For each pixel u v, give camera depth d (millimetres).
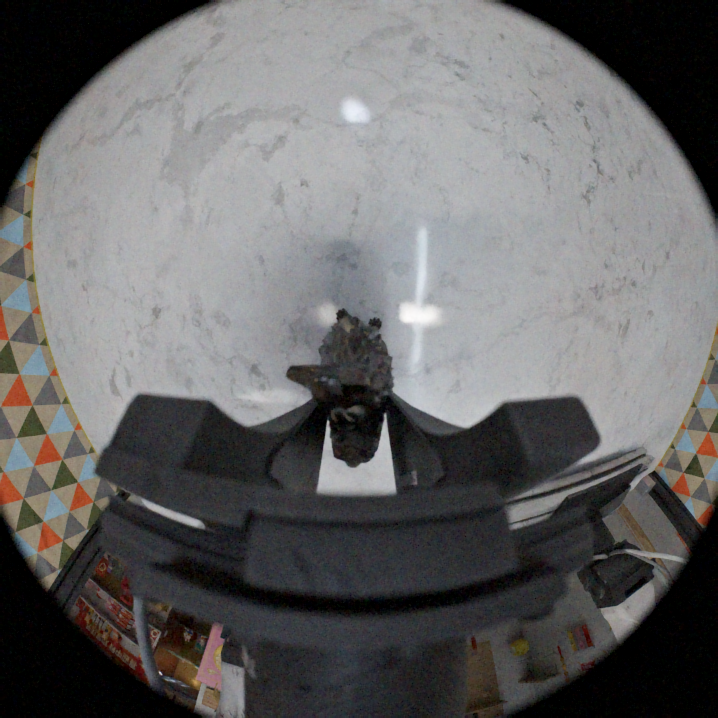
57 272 147
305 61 85
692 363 149
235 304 165
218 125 107
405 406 103
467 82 87
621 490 185
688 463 157
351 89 98
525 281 147
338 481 232
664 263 112
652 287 127
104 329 177
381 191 131
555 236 130
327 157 123
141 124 93
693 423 167
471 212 132
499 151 110
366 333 112
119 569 1359
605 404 185
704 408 141
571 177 107
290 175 128
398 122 109
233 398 198
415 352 173
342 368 91
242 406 200
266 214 139
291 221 141
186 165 120
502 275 147
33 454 136
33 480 121
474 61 75
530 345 166
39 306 165
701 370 150
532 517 210
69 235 130
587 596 622
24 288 127
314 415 102
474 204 130
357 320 118
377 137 115
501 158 112
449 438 51
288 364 182
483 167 118
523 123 96
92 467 265
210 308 166
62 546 126
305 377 91
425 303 159
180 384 196
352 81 95
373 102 103
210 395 198
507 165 114
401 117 107
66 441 216
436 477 56
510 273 146
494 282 150
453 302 158
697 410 160
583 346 162
